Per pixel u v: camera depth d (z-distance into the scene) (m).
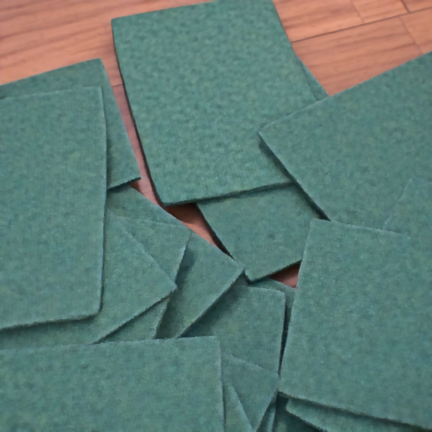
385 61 0.730
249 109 0.692
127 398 0.533
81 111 0.663
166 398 0.532
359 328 0.577
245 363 0.571
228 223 0.640
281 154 0.658
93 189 0.619
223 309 0.600
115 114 0.684
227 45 0.731
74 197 0.618
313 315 0.582
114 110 0.686
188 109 0.693
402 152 0.663
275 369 0.573
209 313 0.598
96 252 0.590
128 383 0.539
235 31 0.740
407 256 0.605
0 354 0.554
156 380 0.539
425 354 0.567
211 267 0.605
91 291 0.573
